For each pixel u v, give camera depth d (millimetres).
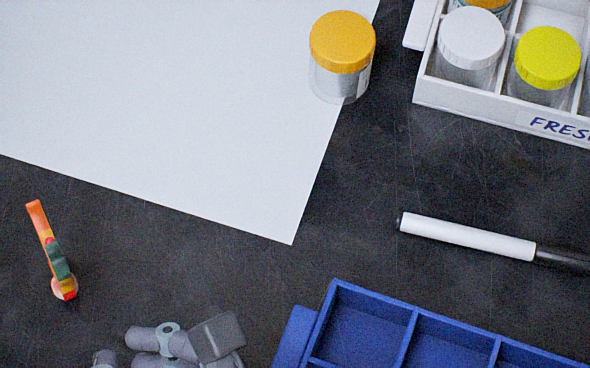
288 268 795
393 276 794
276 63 868
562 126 828
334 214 814
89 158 827
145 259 794
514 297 790
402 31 887
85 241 799
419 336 771
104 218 807
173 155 830
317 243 804
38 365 757
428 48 839
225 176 824
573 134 833
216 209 812
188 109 848
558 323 782
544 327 781
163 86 856
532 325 781
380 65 872
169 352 664
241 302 782
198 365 668
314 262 797
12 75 857
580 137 834
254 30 881
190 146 834
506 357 757
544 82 804
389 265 798
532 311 786
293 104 853
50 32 875
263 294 785
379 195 822
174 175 823
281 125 844
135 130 839
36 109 844
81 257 793
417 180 829
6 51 866
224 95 854
